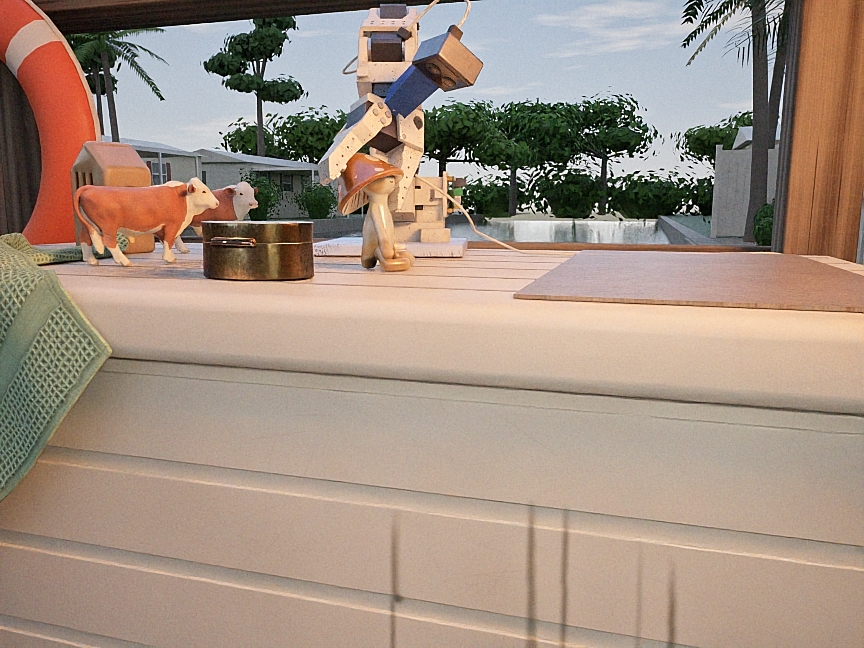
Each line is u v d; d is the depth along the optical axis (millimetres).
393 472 456
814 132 898
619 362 380
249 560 500
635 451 409
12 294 484
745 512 396
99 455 529
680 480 404
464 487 443
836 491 381
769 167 14454
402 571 466
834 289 454
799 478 385
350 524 472
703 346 366
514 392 428
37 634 576
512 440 429
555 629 444
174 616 528
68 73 1111
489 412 431
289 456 477
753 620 404
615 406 411
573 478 422
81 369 476
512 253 854
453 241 834
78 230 839
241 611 509
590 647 438
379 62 644
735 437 391
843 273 567
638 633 425
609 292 435
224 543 504
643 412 407
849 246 906
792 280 510
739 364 362
